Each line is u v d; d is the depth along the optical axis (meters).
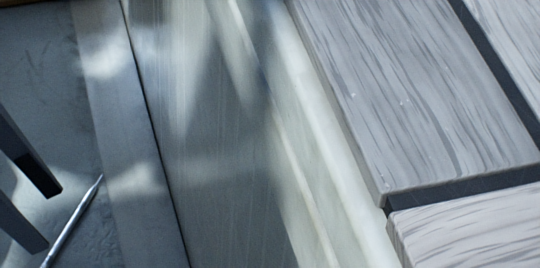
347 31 0.275
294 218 0.299
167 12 0.624
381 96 0.257
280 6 0.293
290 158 0.294
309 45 0.274
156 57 0.717
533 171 0.244
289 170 0.296
